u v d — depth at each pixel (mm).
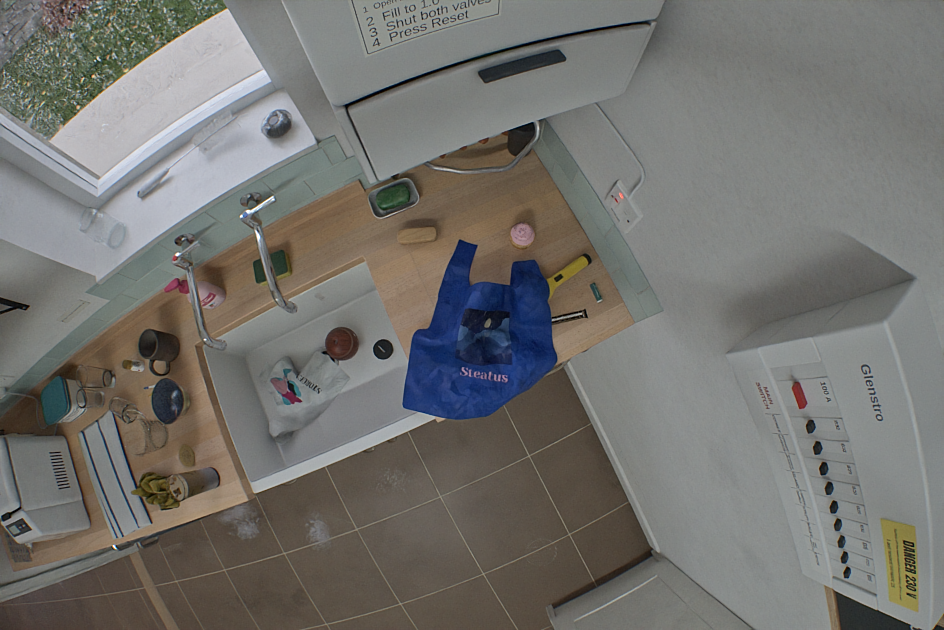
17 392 701
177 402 819
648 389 987
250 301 894
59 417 704
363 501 1617
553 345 885
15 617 1074
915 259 218
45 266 491
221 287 901
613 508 1626
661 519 1306
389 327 1145
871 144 222
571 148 805
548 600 1521
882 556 230
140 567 1435
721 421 683
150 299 830
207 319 882
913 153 183
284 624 1441
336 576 1525
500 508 1625
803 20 219
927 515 174
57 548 680
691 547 1086
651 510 1391
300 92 574
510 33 319
